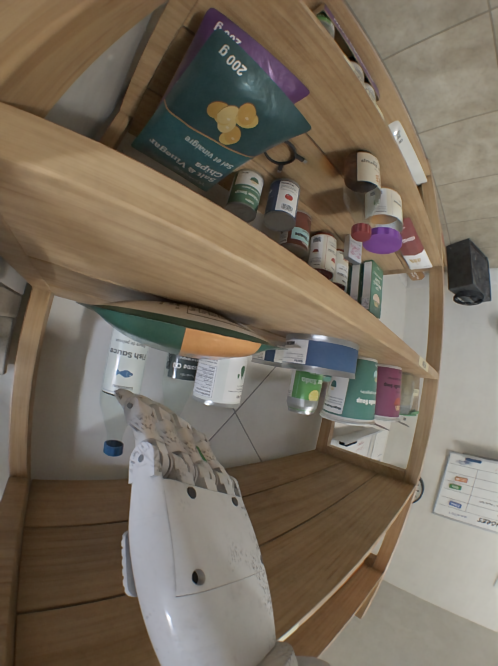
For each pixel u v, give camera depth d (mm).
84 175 53
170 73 233
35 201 58
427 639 613
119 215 68
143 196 66
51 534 191
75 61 55
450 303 1382
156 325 164
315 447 849
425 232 494
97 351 375
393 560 1177
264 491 463
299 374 458
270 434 677
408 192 391
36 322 263
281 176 446
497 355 1092
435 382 574
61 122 158
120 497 325
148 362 440
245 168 439
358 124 282
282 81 217
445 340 1371
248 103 211
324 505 427
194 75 180
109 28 57
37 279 200
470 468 1047
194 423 510
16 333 282
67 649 78
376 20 288
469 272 997
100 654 85
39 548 163
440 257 596
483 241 980
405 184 374
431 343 605
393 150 309
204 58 161
